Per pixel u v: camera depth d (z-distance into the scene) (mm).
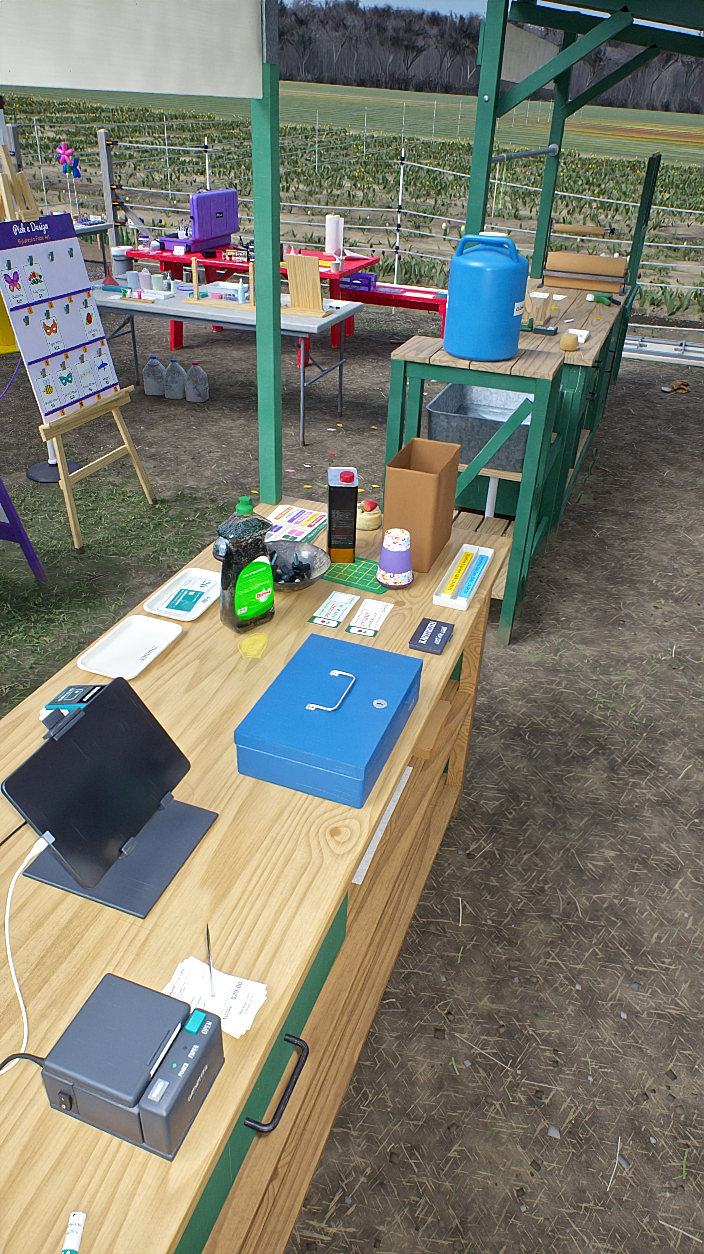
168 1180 806
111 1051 823
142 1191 797
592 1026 1927
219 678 1510
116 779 1108
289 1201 1489
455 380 2860
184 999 955
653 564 3942
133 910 1062
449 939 2114
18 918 1055
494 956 2077
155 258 6594
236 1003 954
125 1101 786
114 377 3971
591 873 2316
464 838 2410
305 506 2172
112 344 7059
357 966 1515
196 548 3906
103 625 3307
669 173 25889
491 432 3192
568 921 2175
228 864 1143
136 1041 832
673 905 2233
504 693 3020
